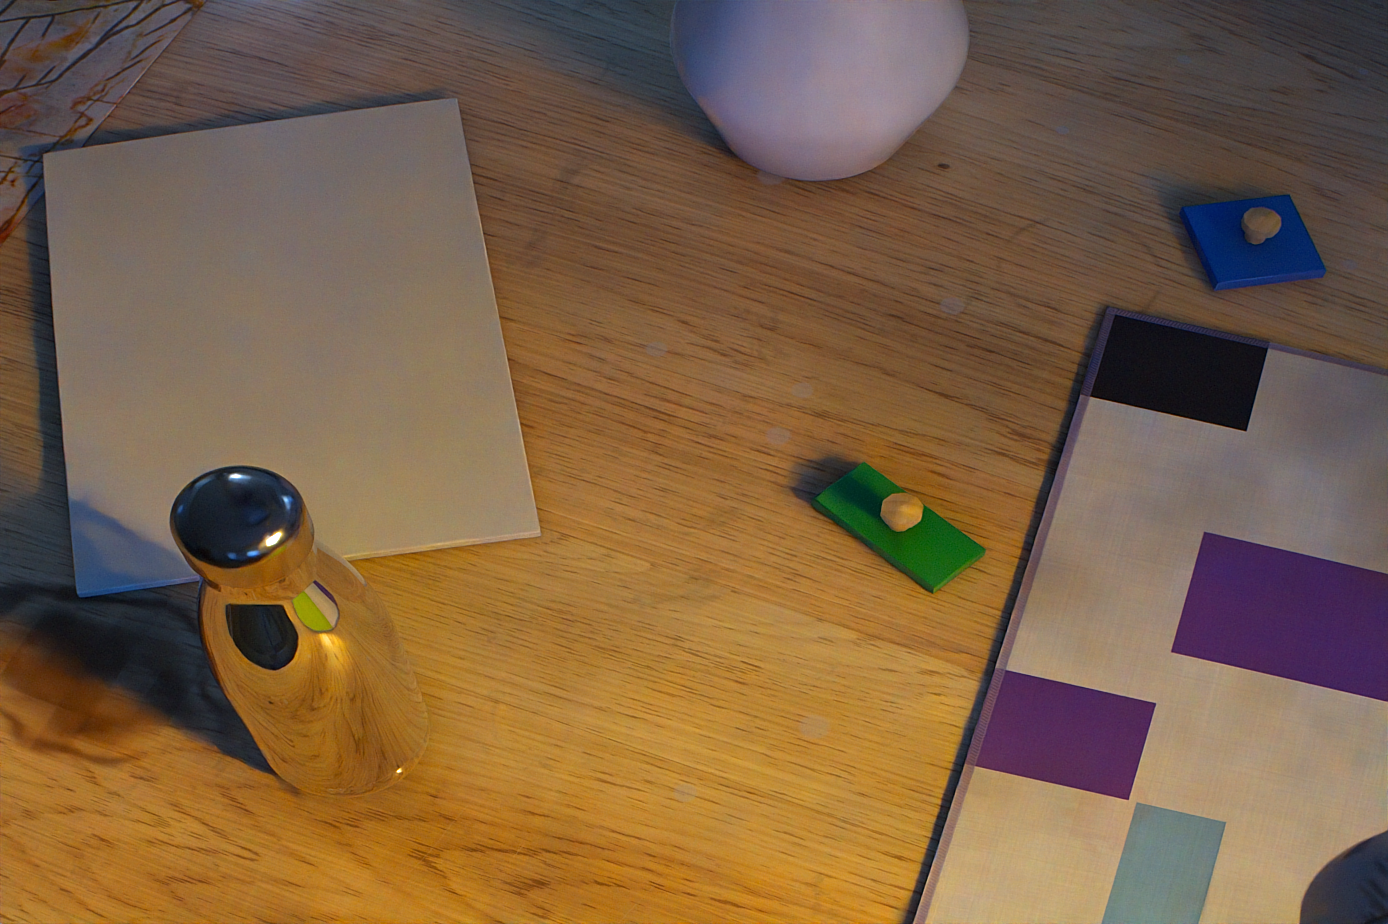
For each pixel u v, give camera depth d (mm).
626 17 1051
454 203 1008
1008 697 938
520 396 984
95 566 950
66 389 977
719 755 932
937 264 1006
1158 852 917
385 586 955
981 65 1043
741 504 968
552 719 937
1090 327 997
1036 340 994
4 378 987
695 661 945
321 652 762
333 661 771
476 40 1046
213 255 999
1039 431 980
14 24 1050
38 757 931
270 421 972
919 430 979
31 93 1036
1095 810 923
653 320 996
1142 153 1027
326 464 966
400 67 1041
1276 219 985
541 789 928
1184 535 961
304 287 993
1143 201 1019
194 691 940
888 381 987
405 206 1007
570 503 967
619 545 961
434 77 1039
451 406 975
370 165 1014
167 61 1043
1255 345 991
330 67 1041
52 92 1036
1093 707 937
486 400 976
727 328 995
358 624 768
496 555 960
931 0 893
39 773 929
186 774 929
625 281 1002
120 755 932
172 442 969
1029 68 1043
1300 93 1040
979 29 1050
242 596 720
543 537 962
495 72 1040
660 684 942
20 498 968
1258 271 997
